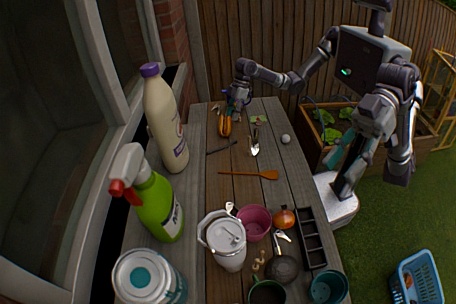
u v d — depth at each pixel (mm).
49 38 1087
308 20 1418
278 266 543
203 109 1252
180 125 433
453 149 1810
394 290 905
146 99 352
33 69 1220
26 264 706
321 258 557
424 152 1598
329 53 851
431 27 1255
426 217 1297
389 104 279
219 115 1192
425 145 1521
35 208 1021
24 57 1118
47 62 1217
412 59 1572
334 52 851
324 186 1454
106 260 368
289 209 730
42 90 1377
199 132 570
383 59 558
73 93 1461
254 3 1332
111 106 574
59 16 995
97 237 392
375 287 1023
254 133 1031
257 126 1093
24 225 908
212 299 518
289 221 631
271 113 1170
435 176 1590
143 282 213
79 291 272
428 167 1700
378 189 1641
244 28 1472
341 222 1283
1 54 838
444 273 842
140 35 980
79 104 1542
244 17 1410
